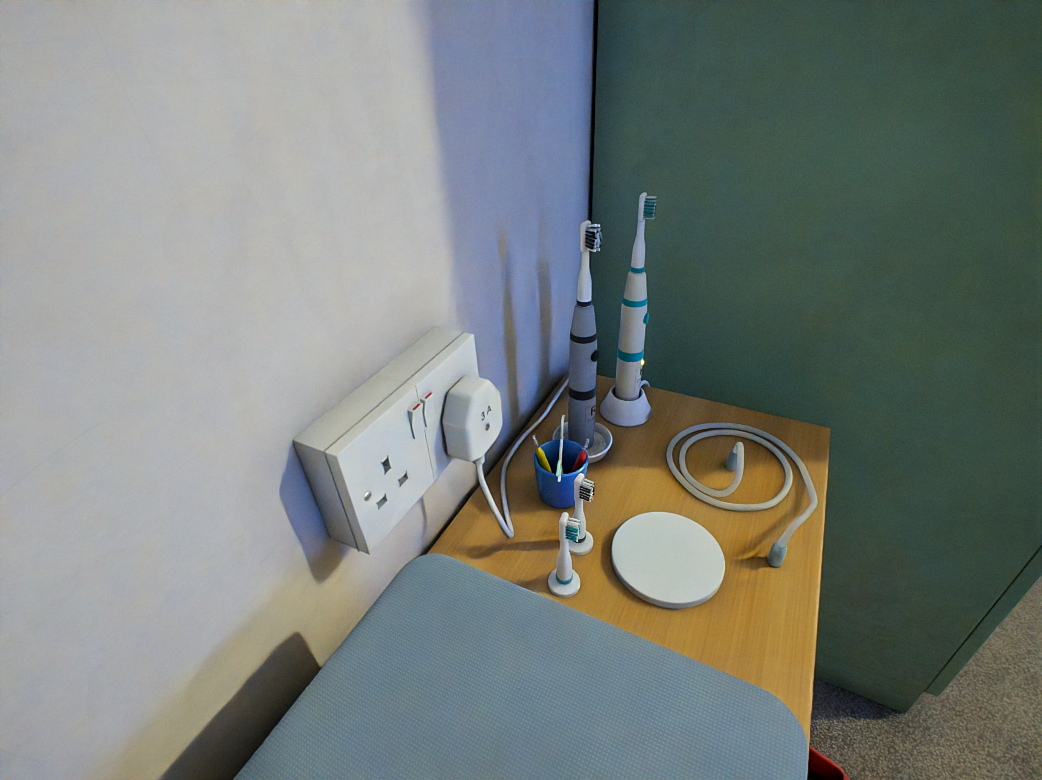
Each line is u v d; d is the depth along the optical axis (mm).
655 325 679
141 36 195
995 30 410
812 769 766
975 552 646
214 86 222
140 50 196
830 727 835
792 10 457
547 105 487
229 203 240
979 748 802
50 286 188
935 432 592
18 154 173
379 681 252
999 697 858
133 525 234
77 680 228
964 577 671
